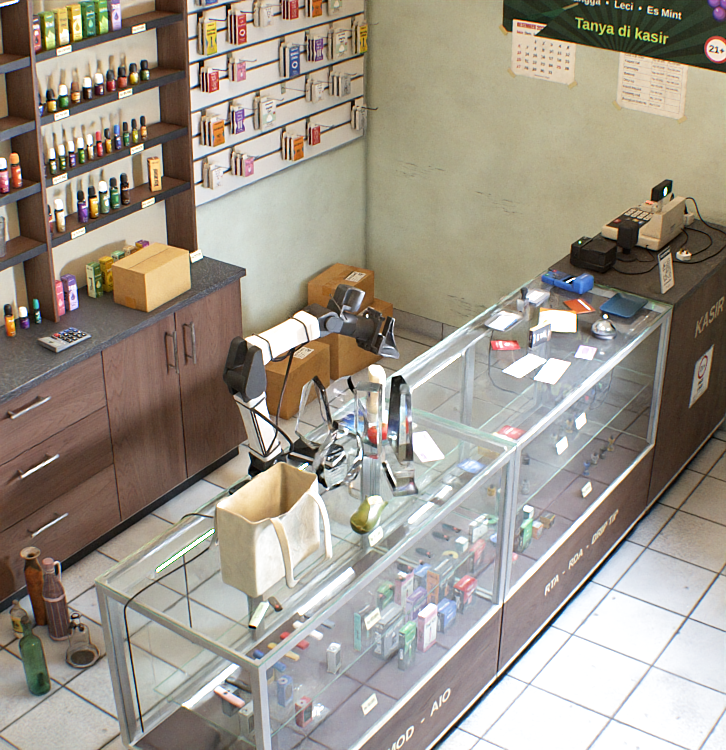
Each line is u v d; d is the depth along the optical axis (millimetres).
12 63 3733
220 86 4802
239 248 5243
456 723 3726
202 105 4749
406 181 5762
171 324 4424
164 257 4368
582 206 5270
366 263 6101
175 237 4789
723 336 4846
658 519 4706
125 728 3066
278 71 5072
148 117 4531
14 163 3913
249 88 4952
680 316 4299
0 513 3951
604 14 4838
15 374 3909
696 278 4401
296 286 5670
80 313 4307
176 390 4553
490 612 3609
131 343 4272
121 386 4291
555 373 3756
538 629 3995
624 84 4918
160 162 4660
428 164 5651
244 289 5354
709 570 4416
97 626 4117
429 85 5473
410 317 6074
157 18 4250
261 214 5301
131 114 4451
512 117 5293
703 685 3868
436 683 3423
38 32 3813
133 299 4324
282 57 5019
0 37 3826
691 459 5064
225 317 4674
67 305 4324
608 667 3960
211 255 5102
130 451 4429
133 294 4314
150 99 4510
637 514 4536
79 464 4217
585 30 4918
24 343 4102
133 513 4539
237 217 5171
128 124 4454
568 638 4094
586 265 4441
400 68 5525
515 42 5131
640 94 4894
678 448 4743
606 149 5090
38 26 3804
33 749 3580
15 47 3810
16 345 4089
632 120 4965
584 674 3932
